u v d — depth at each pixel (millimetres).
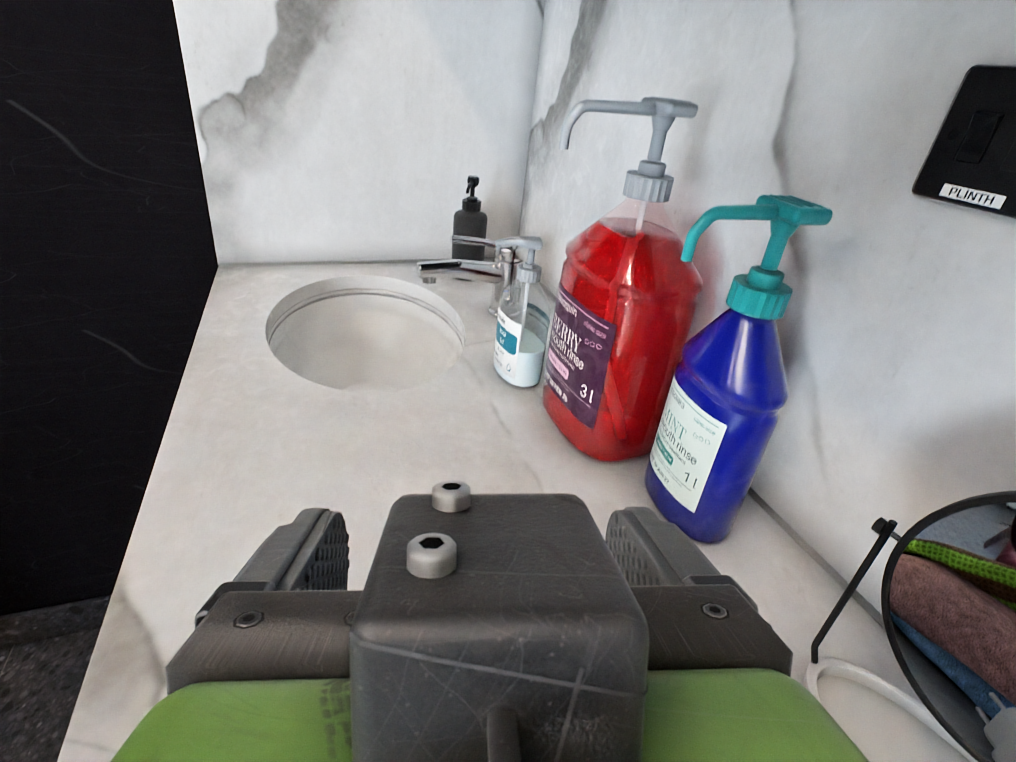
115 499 1188
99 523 1205
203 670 76
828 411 492
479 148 1062
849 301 465
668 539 131
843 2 451
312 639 82
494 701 54
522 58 1005
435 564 61
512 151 1087
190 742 63
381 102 964
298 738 63
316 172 986
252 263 1027
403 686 53
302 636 83
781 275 429
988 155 357
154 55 835
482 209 1127
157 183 920
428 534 66
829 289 482
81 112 840
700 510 499
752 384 436
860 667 402
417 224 1097
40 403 1035
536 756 55
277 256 1037
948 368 396
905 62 409
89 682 355
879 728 373
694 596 96
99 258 947
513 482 568
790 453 536
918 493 423
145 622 394
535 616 55
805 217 391
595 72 827
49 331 978
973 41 368
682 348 514
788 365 530
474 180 989
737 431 451
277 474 542
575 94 892
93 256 942
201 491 512
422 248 1126
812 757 63
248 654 79
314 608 90
